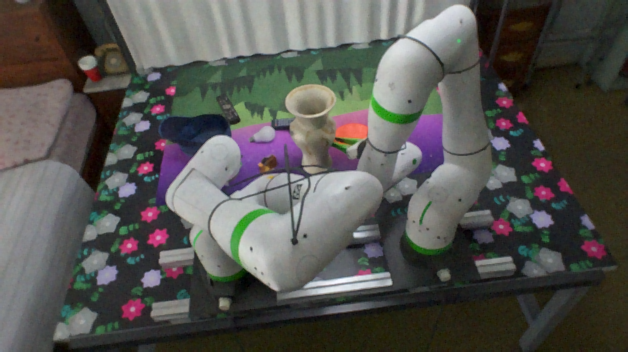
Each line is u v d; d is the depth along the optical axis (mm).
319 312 1238
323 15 1993
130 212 1518
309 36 2064
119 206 1539
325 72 1972
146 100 1925
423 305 1269
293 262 732
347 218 801
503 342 1888
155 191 1573
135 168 1656
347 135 1696
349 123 1740
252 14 1956
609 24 2562
